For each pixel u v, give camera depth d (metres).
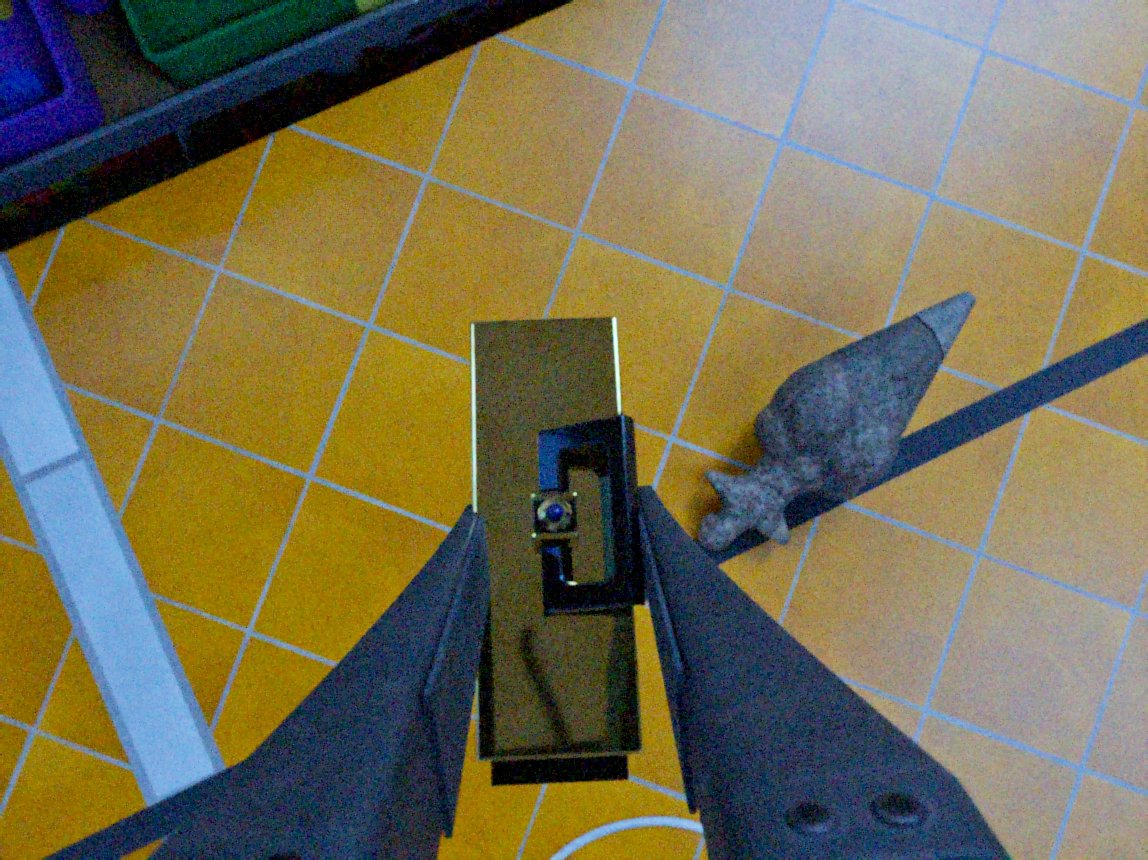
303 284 0.564
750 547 0.555
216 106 0.662
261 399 0.560
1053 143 0.570
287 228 0.566
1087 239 0.567
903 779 0.089
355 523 0.555
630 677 0.187
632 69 0.572
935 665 0.551
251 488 0.556
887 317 0.564
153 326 0.562
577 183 0.568
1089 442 0.559
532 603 0.190
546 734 0.183
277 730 0.113
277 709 0.549
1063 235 0.567
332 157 0.568
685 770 0.122
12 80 0.618
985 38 0.574
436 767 0.122
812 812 0.085
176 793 0.545
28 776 0.546
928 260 0.566
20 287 0.563
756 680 0.111
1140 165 0.570
